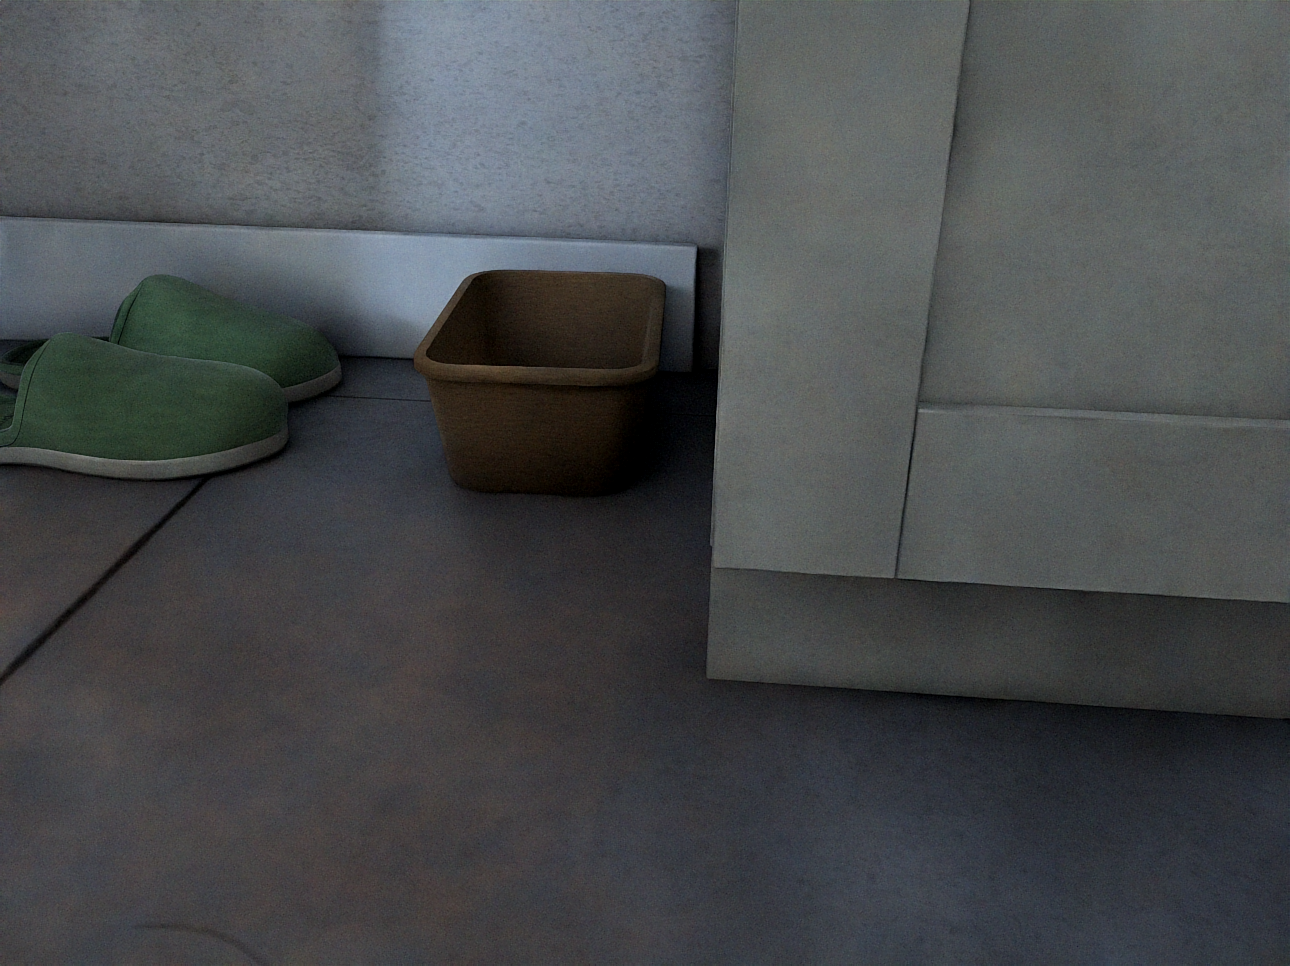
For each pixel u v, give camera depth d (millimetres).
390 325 932
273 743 500
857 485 420
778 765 492
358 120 877
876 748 504
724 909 419
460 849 445
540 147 872
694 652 568
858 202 375
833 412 408
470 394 683
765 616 530
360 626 585
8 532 669
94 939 403
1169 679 523
